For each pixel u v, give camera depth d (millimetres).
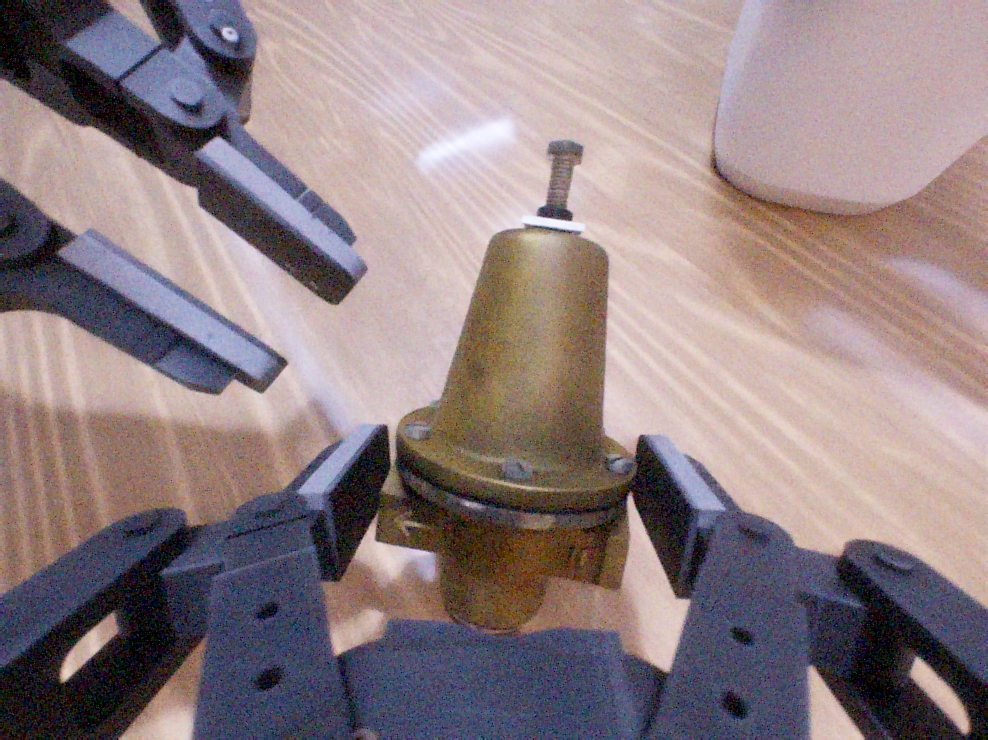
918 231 265
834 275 248
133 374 222
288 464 196
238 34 87
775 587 60
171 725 149
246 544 66
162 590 68
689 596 86
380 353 226
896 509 181
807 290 243
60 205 292
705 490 86
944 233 264
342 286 98
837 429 199
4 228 63
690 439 198
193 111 80
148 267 74
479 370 100
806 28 202
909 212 274
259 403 212
